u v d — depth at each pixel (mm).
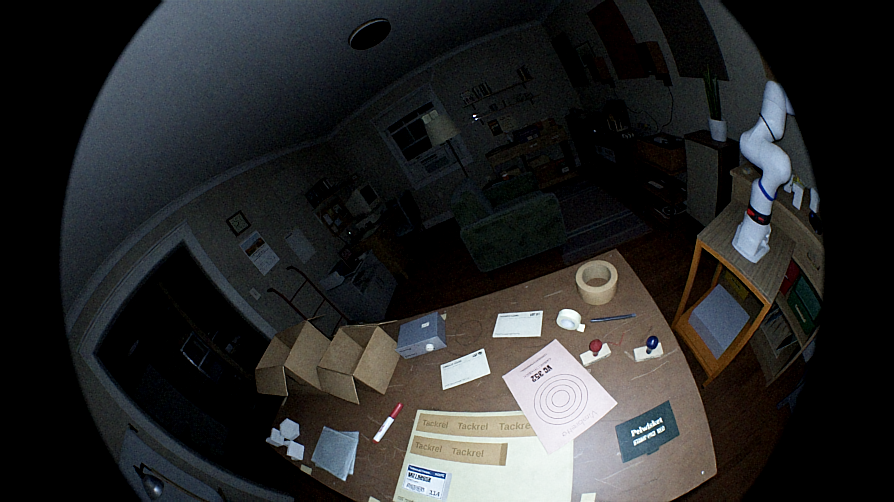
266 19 345
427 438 399
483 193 2132
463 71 2366
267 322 1608
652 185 1223
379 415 507
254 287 1590
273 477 1099
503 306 612
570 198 2377
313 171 2718
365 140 3141
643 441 171
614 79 1297
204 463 441
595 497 152
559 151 2878
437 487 291
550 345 437
